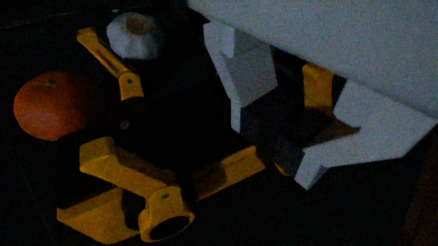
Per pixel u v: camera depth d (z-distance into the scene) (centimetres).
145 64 20.4
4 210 11.7
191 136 9.5
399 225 11.1
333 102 17.8
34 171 13.4
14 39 25.9
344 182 12.8
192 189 8.8
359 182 12.8
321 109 7.6
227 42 5.9
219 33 6.0
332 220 11.3
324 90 6.8
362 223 11.2
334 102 17.8
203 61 22.3
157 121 10.2
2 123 16.2
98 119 14.9
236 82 6.9
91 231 8.8
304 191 12.4
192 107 10.7
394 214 11.5
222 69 6.9
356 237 10.7
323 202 12.0
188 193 9.0
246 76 7.1
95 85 15.2
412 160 13.8
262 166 12.0
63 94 13.1
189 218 8.7
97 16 30.9
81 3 34.7
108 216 8.7
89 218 8.2
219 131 9.6
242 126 7.9
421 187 12.9
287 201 12.0
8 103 17.8
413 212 11.9
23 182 12.8
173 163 8.6
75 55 23.2
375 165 13.6
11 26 27.8
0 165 13.7
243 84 7.1
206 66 21.6
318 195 12.2
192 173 9.4
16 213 11.6
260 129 7.1
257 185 12.7
